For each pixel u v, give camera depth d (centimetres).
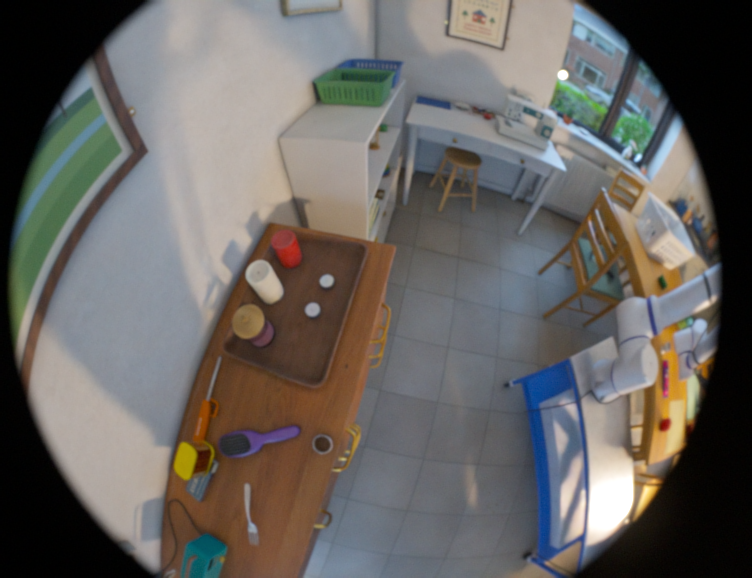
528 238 183.8
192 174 44.6
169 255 44.6
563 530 55.3
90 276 24.8
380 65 98.3
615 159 119.0
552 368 88.6
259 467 47.9
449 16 91.2
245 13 31.5
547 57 88.9
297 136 71.8
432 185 207.8
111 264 29.4
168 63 23.8
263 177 72.8
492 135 129.5
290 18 46.7
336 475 84.1
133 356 36.6
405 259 174.0
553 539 57.0
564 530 55.1
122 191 28.0
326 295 69.5
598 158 132.4
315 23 59.1
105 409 27.0
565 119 126.3
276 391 57.7
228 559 31.4
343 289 70.3
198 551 25.3
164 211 40.0
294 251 68.9
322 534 91.2
